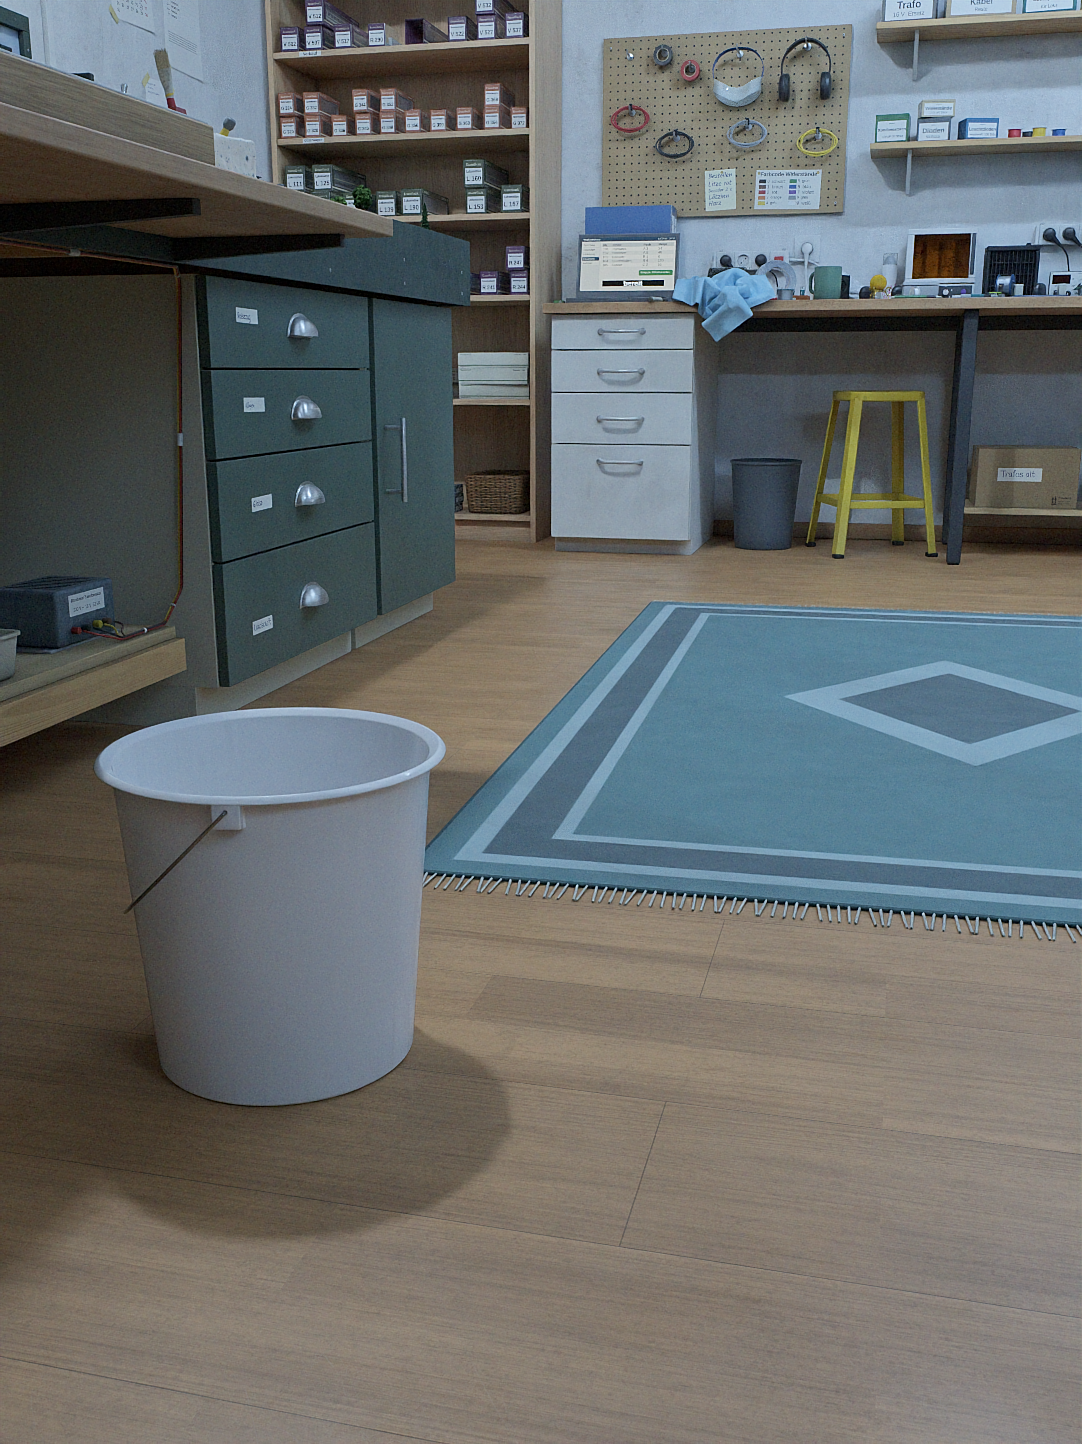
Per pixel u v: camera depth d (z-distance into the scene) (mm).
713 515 4800
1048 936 1397
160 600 2179
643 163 4581
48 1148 1022
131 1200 958
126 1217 939
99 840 1694
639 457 4225
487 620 3186
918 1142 1029
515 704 2383
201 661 2187
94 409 2128
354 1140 1033
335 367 2520
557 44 4505
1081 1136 1037
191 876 1022
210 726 1217
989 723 2232
